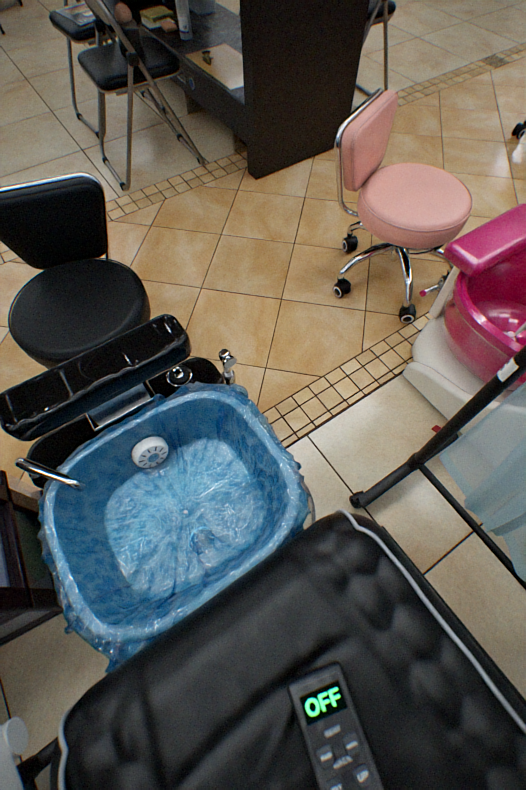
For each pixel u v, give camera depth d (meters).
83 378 0.820
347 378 1.391
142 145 2.160
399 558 0.568
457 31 2.889
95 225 1.097
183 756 0.442
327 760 0.419
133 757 0.446
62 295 1.073
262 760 0.442
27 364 1.434
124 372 0.826
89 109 2.365
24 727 0.529
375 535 0.573
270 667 0.484
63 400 0.795
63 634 1.010
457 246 1.062
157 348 0.859
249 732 0.455
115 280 1.103
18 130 2.252
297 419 1.312
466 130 2.206
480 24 2.950
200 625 0.525
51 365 1.021
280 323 1.519
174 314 1.547
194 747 0.446
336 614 0.512
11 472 1.229
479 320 1.024
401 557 0.572
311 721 0.438
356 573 0.541
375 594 0.523
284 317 1.534
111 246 1.750
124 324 1.031
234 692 0.472
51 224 1.051
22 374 1.412
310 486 1.197
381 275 1.643
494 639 0.995
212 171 2.033
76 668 0.974
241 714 0.464
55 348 0.990
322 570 0.543
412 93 2.428
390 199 1.273
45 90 2.492
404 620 0.509
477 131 2.199
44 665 0.977
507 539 0.911
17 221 1.019
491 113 2.296
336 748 0.427
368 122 1.157
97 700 0.488
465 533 1.124
